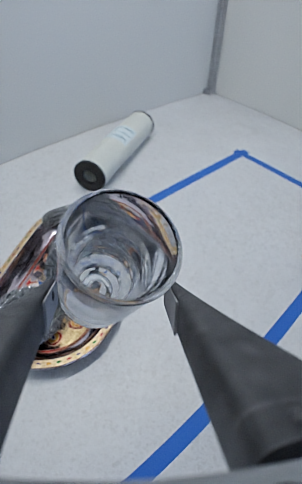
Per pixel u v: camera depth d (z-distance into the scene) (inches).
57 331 16.24
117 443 12.71
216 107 37.11
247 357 3.37
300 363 3.23
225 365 3.28
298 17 28.19
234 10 32.62
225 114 35.83
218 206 23.97
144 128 28.15
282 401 2.58
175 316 5.24
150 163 27.54
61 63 25.24
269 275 19.59
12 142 26.31
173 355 15.74
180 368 15.28
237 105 38.11
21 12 20.46
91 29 25.14
